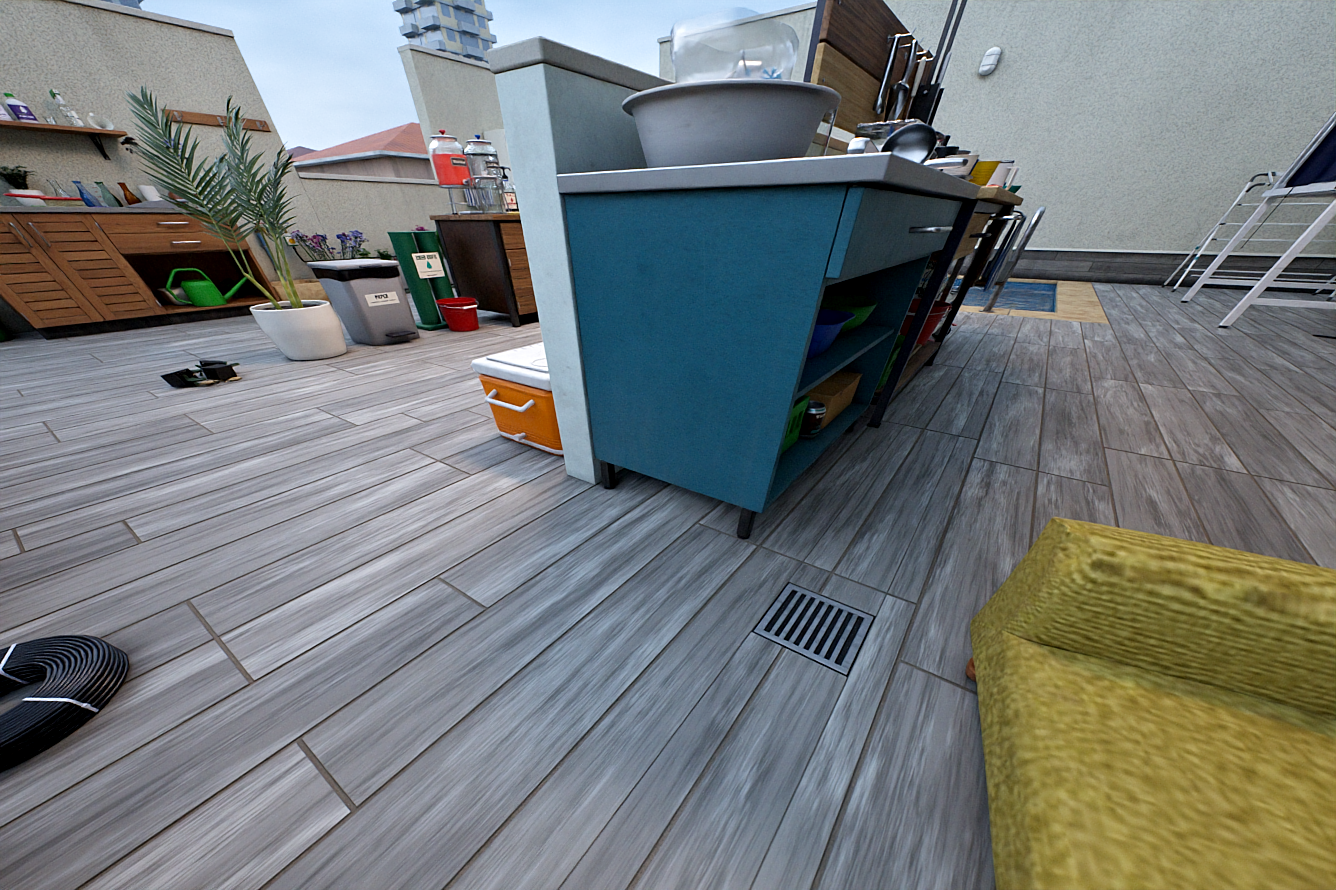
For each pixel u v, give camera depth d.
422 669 0.684
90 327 2.660
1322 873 0.315
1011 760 0.436
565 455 1.147
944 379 1.894
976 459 1.270
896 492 1.119
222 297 3.046
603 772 0.556
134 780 0.549
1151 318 3.010
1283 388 1.784
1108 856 0.337
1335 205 2.284
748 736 0.594
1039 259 4.785
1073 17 3.771
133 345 2.443
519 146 0.689
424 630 0.748
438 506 1.070
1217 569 0.448
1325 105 3.392
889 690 0.652
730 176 0.546
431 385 1.844
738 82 0.522
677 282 0.683
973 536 0.964
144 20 2.590
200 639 0.734
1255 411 1.575
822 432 1.180
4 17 2.276
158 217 2.636
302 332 2.056
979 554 0.913
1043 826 0.371
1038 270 4.840
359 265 2.164
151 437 1.413
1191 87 3.660
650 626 0.754
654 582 0.845
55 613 0.783
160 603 0.803
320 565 0.889
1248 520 1.012
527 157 0.693
